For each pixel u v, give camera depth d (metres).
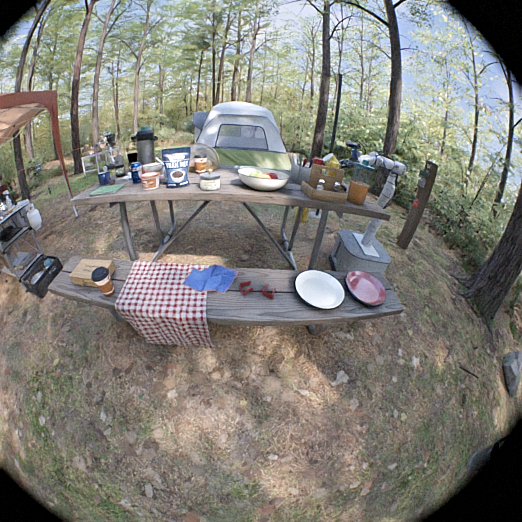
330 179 0.809
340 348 0.949
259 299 0.711
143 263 0.820
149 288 0.704
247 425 0.607
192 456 0.451
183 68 15.839
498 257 0.706
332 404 0.670
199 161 0.990
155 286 0.715
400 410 0.533
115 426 0.476
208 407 0.671
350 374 0.800
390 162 0.896
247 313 0.653
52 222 2.056
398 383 0.681
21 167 2.759
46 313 0.858
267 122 4.247
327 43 4.389
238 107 4.012
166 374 0.781
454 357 0.665
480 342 0.632
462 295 1.208
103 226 1.968
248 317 0.639
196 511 0.196
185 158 0.760
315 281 0.796
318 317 0.646
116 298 0.638
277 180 0.754
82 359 0.709
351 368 0.831
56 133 1.302
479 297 0.971
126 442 0.427
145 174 0.787
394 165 0.905
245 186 0.869
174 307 0.643
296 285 0.748
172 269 0.804
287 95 24.637
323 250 1.817
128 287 0.693
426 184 1.435
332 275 0.848
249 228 2.075
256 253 1.700
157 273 0.781
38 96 0.695
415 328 0.995
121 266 0.795
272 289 0.758
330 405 0.668
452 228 2.364
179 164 0.754
